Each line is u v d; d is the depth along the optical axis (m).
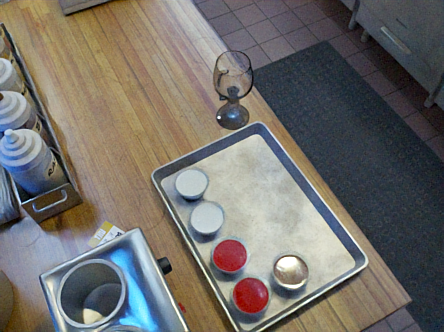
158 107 0.896
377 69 2.362
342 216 0.763
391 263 1.801
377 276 0.707
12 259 0.733
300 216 0.763
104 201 0.787
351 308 0.682
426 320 1.679
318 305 0.685
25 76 0.943
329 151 2.087
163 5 1.058
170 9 1.050
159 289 0.575
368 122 2.174
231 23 2.570
